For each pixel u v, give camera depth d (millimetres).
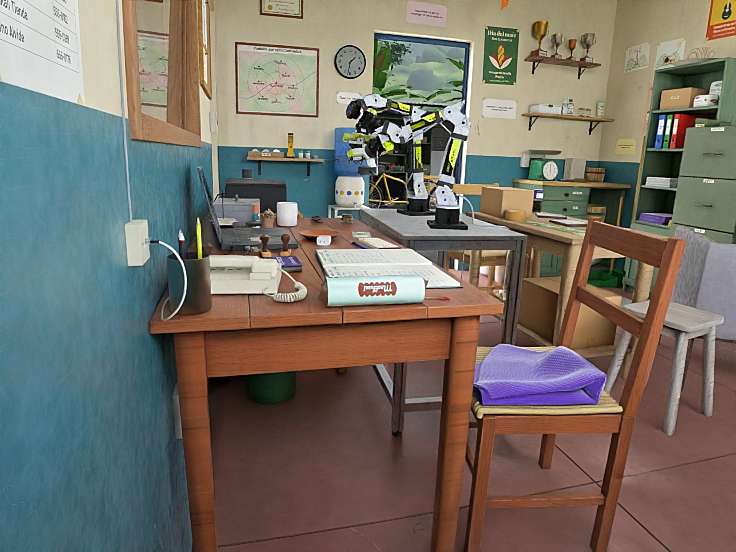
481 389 1183
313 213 4075
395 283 924
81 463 455
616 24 4347
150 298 841
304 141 3917
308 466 1615
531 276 3043
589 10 4275
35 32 374
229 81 3664
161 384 908
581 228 2316
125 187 676
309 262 1289
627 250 1249
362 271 1163
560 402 1165
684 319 1868
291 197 3996
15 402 327
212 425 1832
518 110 4331
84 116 497
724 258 2030
